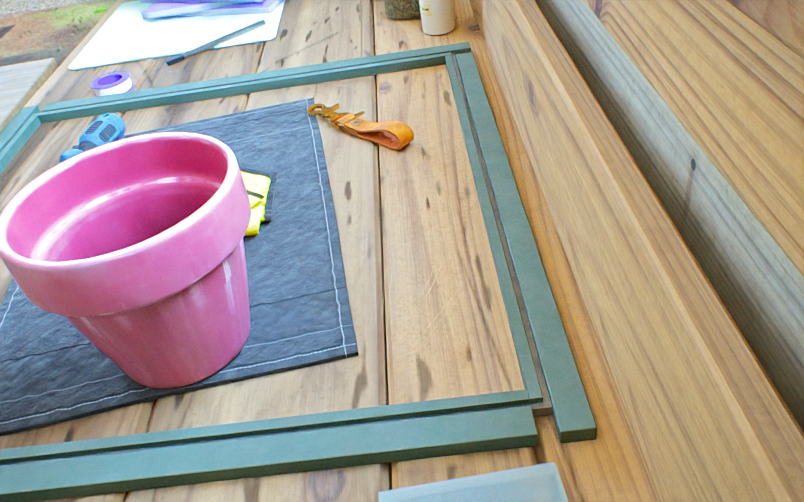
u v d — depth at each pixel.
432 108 0.702
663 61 0.317
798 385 0.265
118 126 0.719
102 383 0.449
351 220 0.564
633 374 0.351
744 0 0.179
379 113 0.714
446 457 0.373
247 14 1.017
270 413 0.415
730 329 0.261
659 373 0.308
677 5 0.293
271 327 0.469
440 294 0.477
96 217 0.448
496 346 0.431
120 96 0.816
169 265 0.353
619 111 0.449
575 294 0.458
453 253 0.511
